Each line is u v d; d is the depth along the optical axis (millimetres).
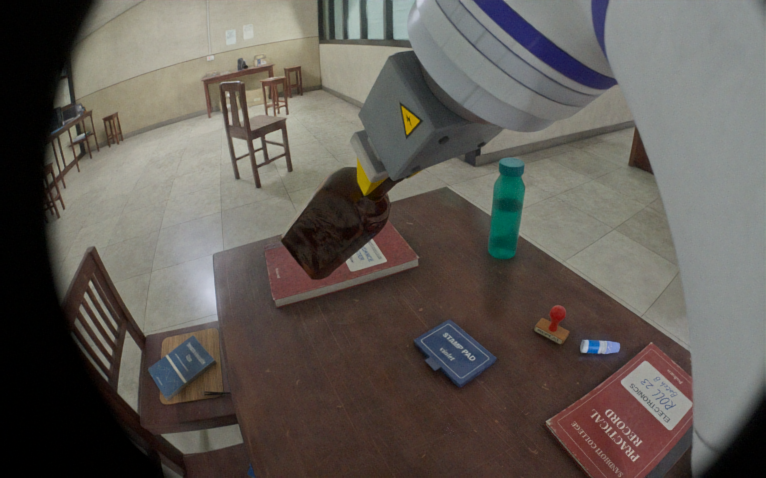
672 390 409
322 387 481
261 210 2469
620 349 529
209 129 4735
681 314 1442
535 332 591
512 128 149
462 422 433
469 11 109
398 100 174
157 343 790
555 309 551
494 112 140
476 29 111
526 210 2484
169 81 5123
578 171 3126
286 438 385
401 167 193
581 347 541
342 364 528
